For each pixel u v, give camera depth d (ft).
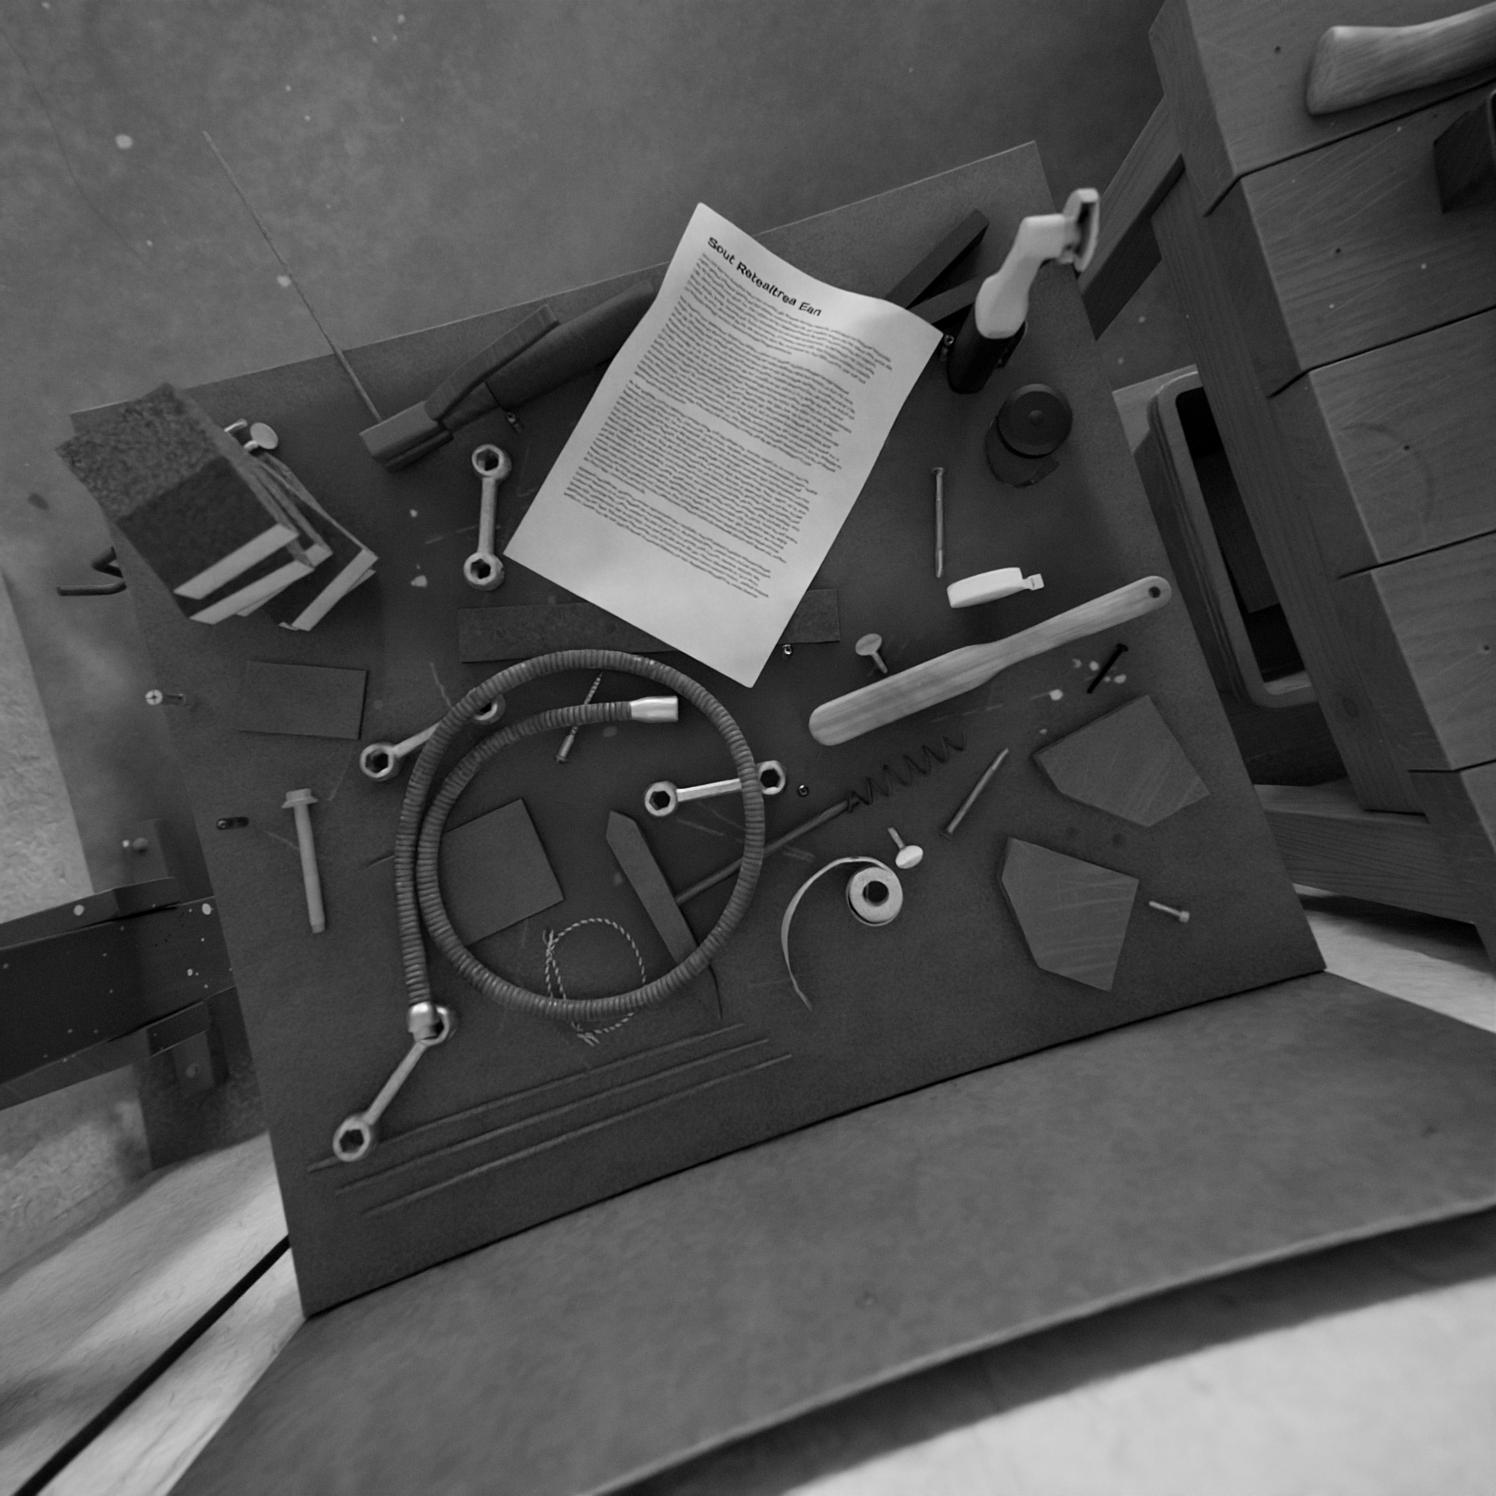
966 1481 1.259
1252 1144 1.606
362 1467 1.561
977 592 2.119
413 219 5.079
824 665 2.266
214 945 2.730
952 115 5.151
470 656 2.244
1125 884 2.184
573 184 5.104
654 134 5.130
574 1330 1.696
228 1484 1.668
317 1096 2.177
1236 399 2.482
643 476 2.297
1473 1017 2.061
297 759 2.237
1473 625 2.088
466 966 2.142
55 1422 2.406
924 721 2.257
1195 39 2.190
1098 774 2.204
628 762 2.243
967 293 2.263
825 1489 1.317
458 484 2.294
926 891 2.224
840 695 2.260
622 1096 2.181
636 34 5.169
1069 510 2.302
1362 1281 1.403
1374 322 2.140
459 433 2.305
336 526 2.114
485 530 2.234
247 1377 2.226
